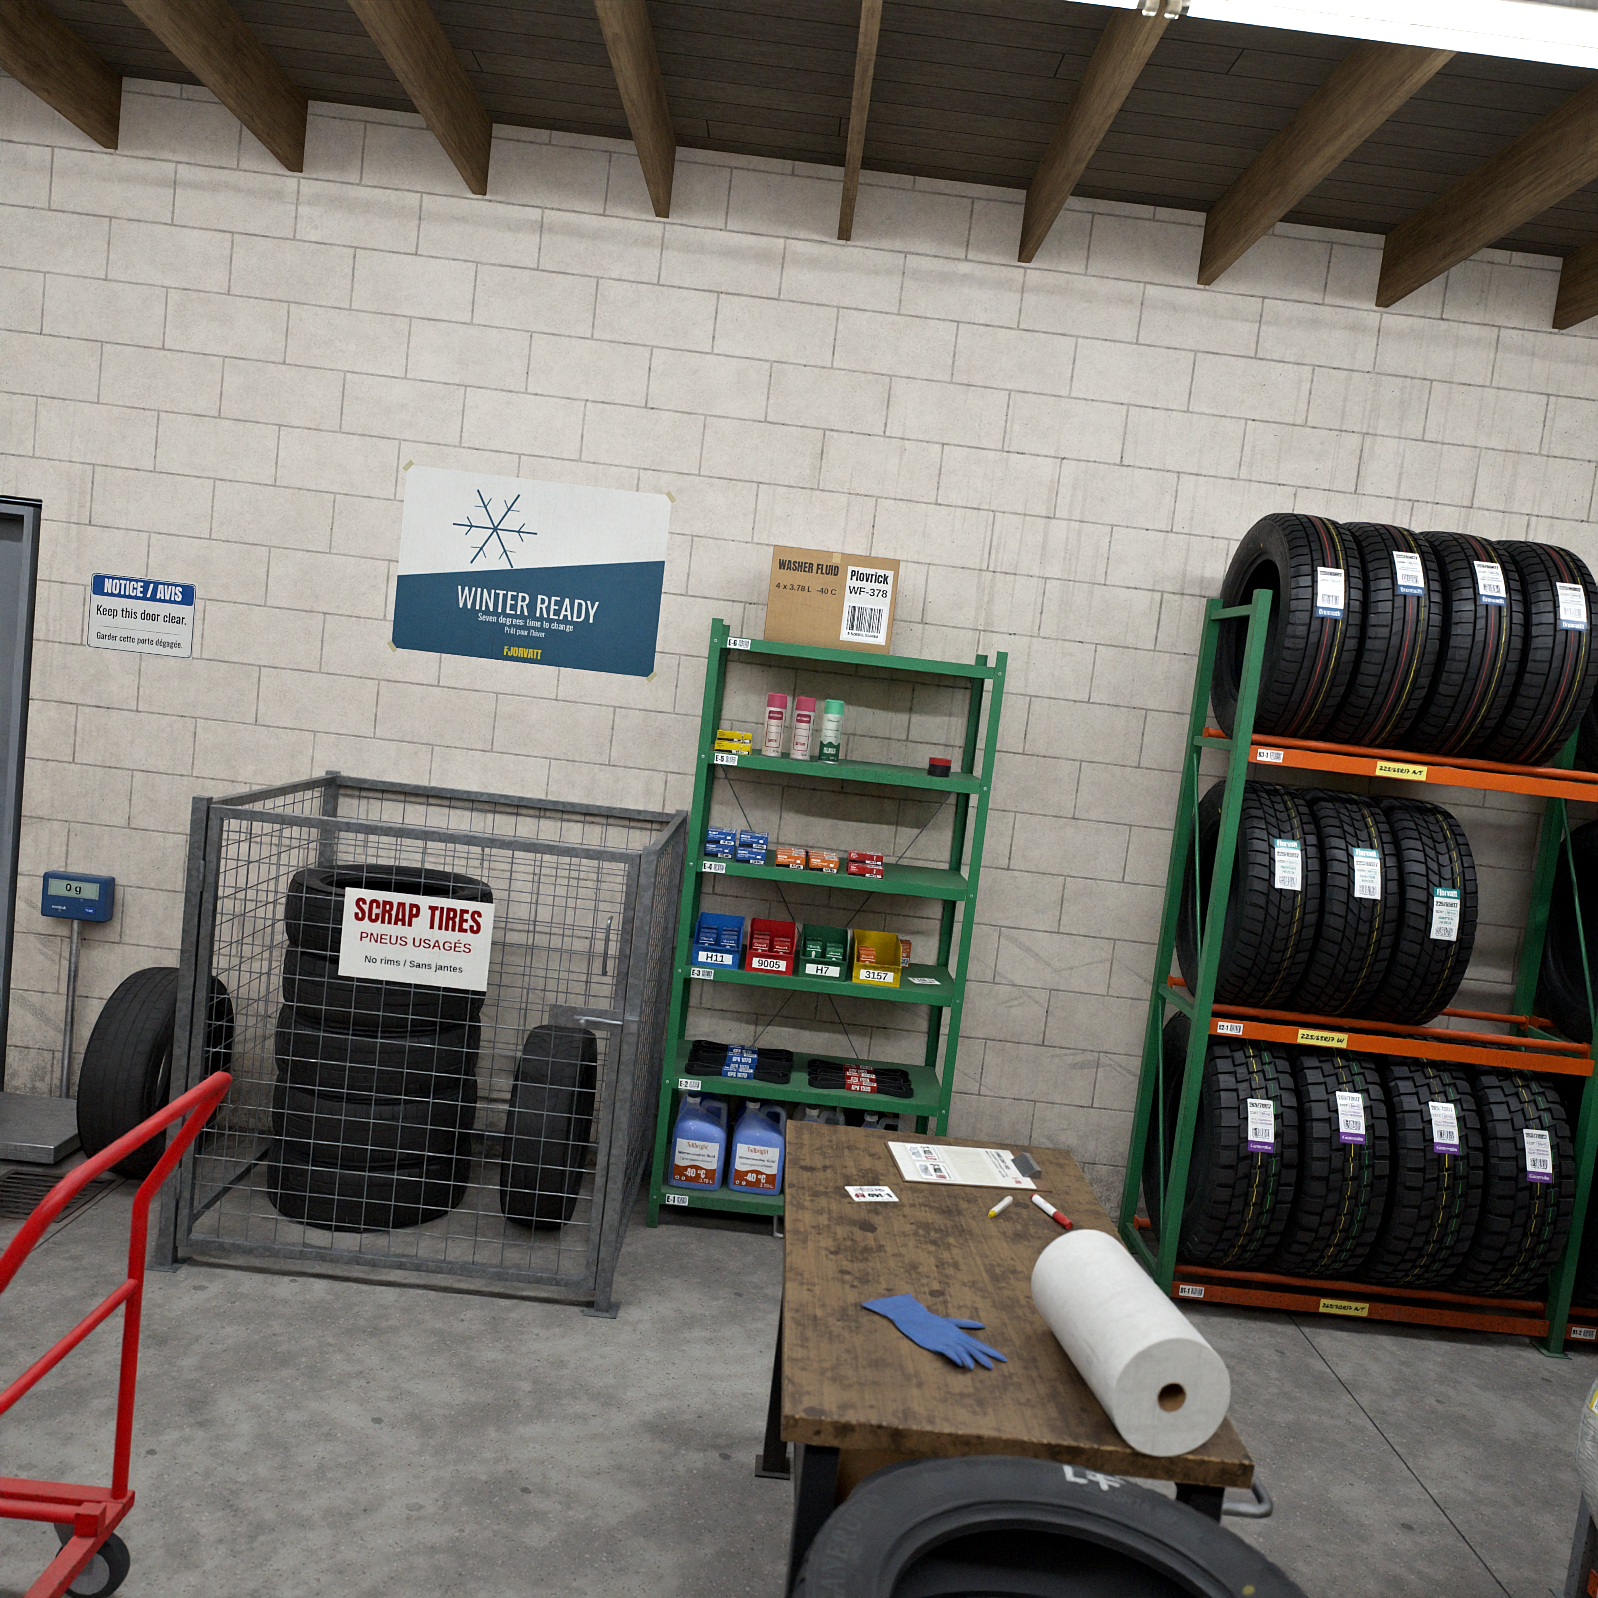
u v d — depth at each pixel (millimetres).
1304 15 2540
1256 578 4346
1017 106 3777
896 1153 2822
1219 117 3699
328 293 4379
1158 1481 3119
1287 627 3742
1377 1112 3880
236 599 4463
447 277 4380
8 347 4382
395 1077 3893
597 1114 4635
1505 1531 3080
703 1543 2708
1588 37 2483
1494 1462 3378
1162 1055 4298
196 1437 2861
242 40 3817
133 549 4444
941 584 4489
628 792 4537
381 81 4114
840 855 4566
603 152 4351
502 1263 3834
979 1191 2670
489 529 4452
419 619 4476
